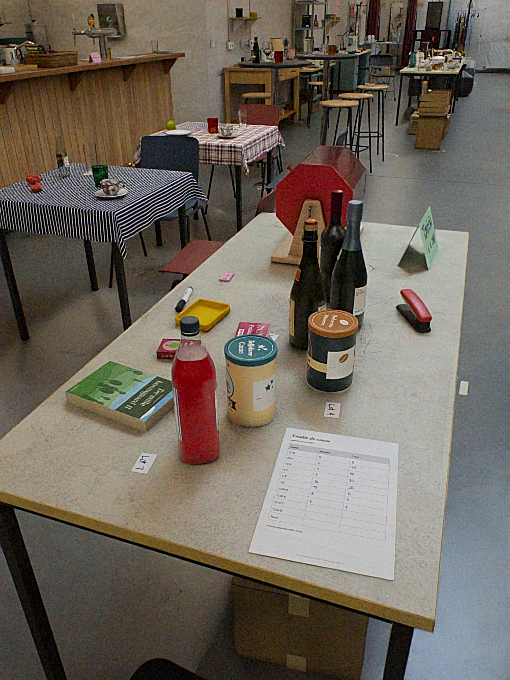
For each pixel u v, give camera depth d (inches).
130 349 52.67
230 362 40.37
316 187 66.74
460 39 612.70
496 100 422.10
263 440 41.20
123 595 62.83
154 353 52.01
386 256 72.46
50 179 108.34
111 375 47.02
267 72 278.58
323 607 49.96
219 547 32.92
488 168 235.76
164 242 161.44
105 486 37.28
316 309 49.94
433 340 53.65
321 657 53.61
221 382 47.79
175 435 41.78
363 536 33.48
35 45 164.80
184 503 35.92
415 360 50.57
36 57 167.15
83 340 112.69
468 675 54.90
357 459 39.28
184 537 33.57
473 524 71.16
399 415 43.63
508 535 69.61
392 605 29.59
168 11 265.20
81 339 113.04
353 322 44.76
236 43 298.36
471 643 57.70
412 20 590.16
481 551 67.57
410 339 53.85
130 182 105.89
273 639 53.92
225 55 287.89
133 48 279.19
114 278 139.41
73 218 92.51
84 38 285.26
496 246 156.39
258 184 214.51
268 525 34.23
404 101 421.62
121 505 35.82
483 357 105.81
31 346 110.80
